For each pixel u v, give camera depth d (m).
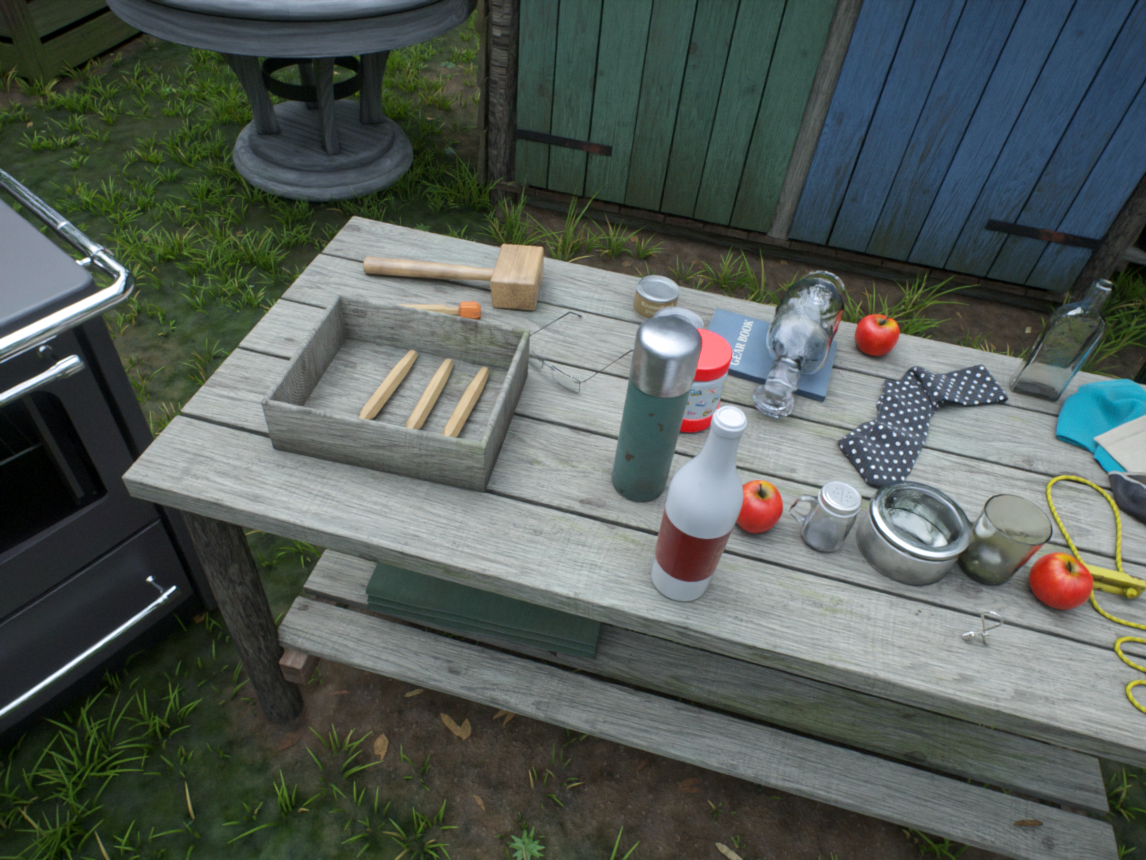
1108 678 0.950
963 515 1.023
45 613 1.352
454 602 1.421
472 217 2.929
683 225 2.860
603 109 2.622
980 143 2.405
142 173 2.963
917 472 1.162
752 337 1.330
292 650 1.436
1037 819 1.309
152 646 1.673
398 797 1.503
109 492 1.335
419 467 1.060
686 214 2.803
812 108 2.479
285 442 1.081
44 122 3.166
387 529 1.018
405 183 3.051
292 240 2.702
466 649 1.438
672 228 2.935
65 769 1.488
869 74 2.351
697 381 1.112
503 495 1.080
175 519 1.488
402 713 1.616
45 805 1.450
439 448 1.025
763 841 1.499
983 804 1.319
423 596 1.425
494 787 1.529
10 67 3.341
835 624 0.972
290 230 2.761
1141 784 1.636
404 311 1.193
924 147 2.452
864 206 2.624
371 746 1.565
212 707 1.595
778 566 1.036
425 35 2.445
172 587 1.487
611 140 2.687
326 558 1.550
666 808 1.526
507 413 1.124
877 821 1.542
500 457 1.119
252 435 1.112
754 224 2.764
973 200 2.524
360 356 1.230
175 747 1.536
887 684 0.930
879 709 1.420
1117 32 2.135
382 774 1.530
